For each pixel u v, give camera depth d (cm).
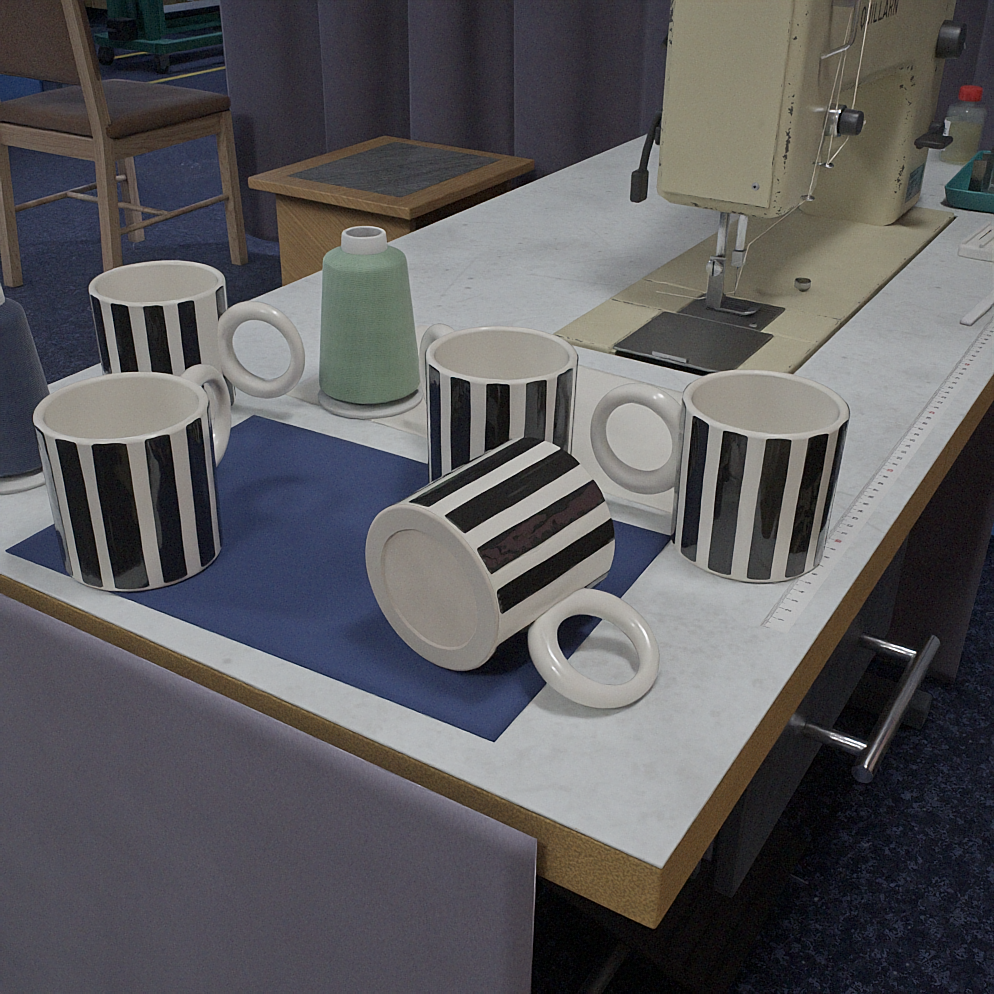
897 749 170.5
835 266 107.5
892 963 138.3
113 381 63.5
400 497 70.1
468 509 52.5
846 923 143.2
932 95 116.3
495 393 63.7
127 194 362.2
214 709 55.7
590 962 137.8
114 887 68.8
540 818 48.3
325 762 52.8
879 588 75.5
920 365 88.9
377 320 76.7
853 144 116.2
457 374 64.2
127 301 73.6
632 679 54.2
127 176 359.0
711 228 118.5
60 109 306.3
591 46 284.3
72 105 308.9
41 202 334.5
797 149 86.3
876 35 95.3
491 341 70.7
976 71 240.8
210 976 66.9
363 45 311.8
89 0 751.7
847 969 137.5
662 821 47.7
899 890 147.8
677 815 48.0
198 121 324.8
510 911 50.1
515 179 306.4
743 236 93.9
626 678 55.7
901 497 71.2
